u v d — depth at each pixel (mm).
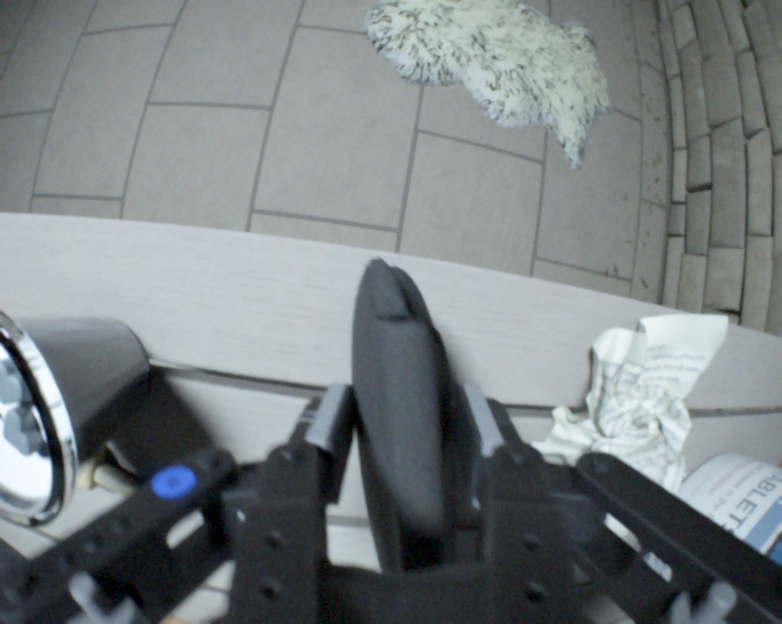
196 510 59
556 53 892
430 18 839
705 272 897
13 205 772
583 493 64
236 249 170
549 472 73
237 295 173
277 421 182
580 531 65
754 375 234
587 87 925
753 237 707
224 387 178
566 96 923
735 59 670
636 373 190
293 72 865
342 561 197
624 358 179
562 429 193
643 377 208
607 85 964
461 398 106
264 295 174
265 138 880
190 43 806
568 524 66
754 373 233
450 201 962
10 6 625
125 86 793
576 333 199
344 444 100
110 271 161
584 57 914
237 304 173
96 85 774
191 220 877
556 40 894
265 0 818
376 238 949
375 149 921
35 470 89
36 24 677
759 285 685
